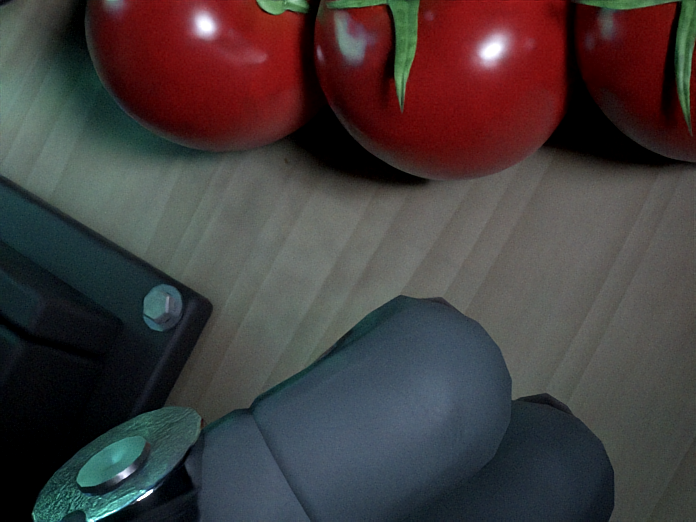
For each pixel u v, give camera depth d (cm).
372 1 30.2
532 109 29.5
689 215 31.4
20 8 43.1
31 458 35.9
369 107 30.1
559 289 32.6
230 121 33.1
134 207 39.2
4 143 42.1
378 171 35.7
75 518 10.1
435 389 10.0
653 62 27.0
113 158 39.9
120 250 37.9
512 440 11.3
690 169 31.6
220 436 10.3
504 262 33.5
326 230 36.1
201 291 37.5
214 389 36.6
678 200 31.6
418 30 29.3
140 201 39.1
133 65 32.7
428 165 30.6
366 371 10.2
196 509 10.1
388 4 30.2
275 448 10.1
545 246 33.0
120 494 10.1
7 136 42.1
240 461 10.2
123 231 39.2
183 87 32.5
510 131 29.7
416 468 10.1
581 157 33.1
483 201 34.1
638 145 32.4
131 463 10.4
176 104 32.9
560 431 11.3
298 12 33.2
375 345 10.3
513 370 32.7
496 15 28.8
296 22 33.1
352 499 10.1
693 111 27.0
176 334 36.2
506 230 33.6
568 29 29.6
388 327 10.4
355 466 10.0
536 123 29.9
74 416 36.7
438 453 10.1
